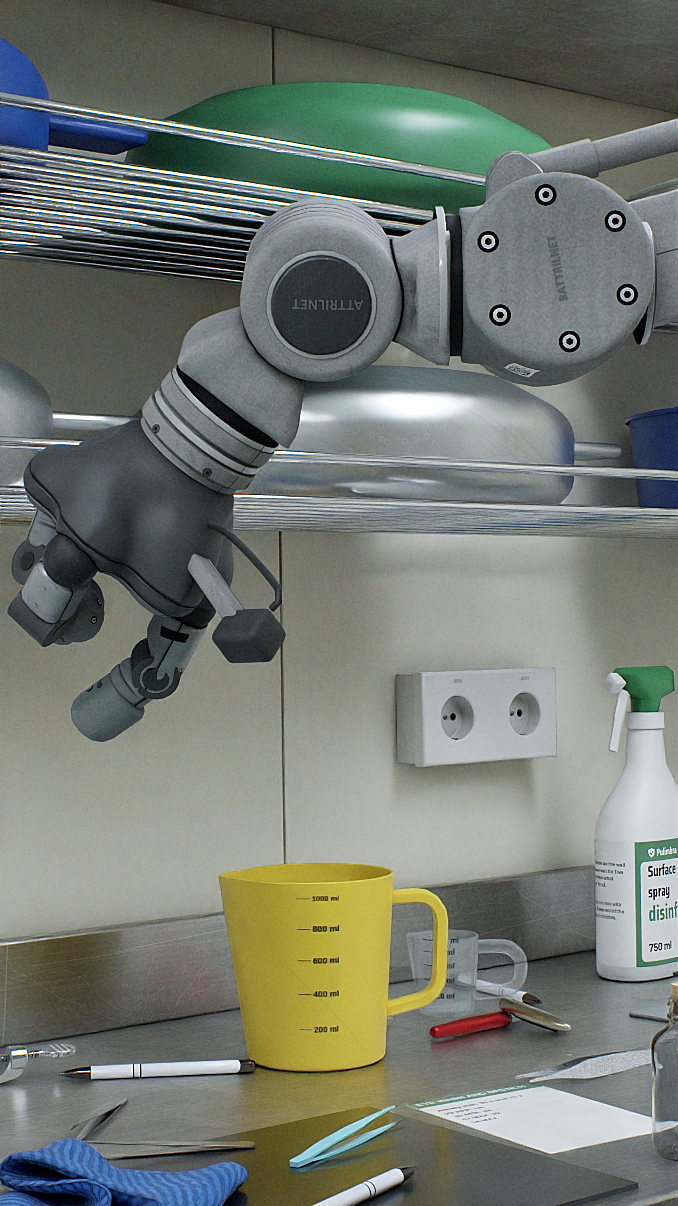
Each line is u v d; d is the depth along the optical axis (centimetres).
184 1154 118.2
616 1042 148.8
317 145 136.4
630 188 196.4
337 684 172.6
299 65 171.0
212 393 87.4
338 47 173.7
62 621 90.1
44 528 94.3
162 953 159.1
